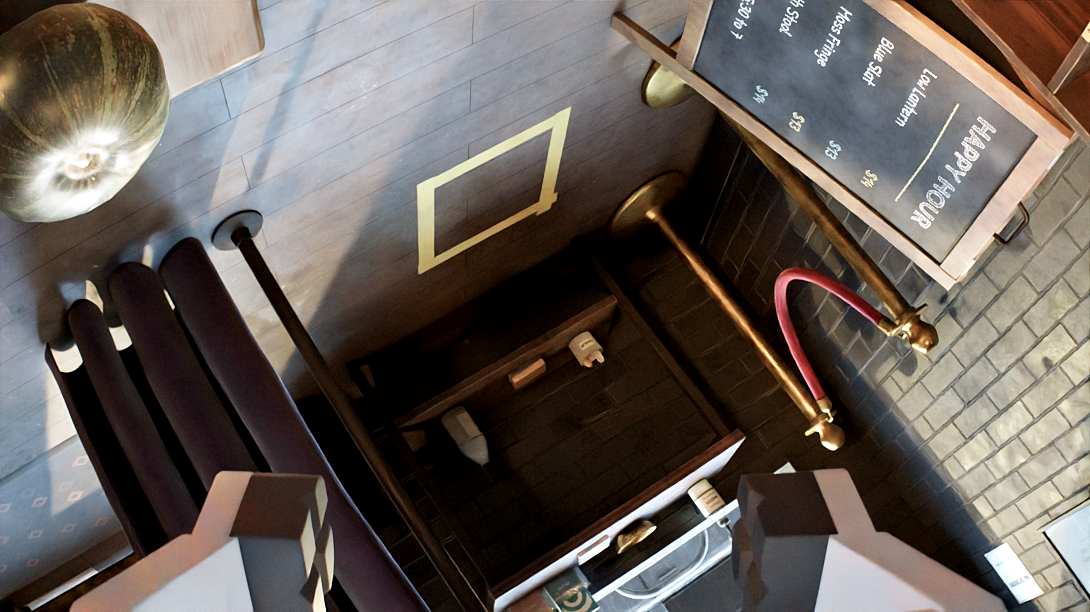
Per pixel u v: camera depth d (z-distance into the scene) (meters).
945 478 2.990
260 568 0.126
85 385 2.042
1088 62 1.430
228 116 1.806
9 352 1.906
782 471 3.340
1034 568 2.778
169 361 1.812
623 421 3.292
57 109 0.265
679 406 3.333
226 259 2.171
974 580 3.099
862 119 1.980
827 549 0.127
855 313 3.003
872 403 3.157
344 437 2.987
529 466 3.196
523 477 3.178
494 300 3.251
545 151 2.661
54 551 2.728
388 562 1.731
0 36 0.270
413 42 1.969
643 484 3.205
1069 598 2.680
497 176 2.617
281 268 2.342
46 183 0.280
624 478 3.208
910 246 2.115
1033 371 2.423
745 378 3.399
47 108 0.263
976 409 2.703
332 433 2.947
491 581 2.729
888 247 2.713
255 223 2.117
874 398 3.133
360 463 2.949
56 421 2.224
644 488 3.200
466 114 2.297
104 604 0.108
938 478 3.024
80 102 0.269
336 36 1.816
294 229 2.246
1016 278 2.327
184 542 0.122
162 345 1.824
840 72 1.936
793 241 3.104
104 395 1.815
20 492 2.349
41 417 2.168
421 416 2.936
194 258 1.941
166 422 2.061
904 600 0.117
